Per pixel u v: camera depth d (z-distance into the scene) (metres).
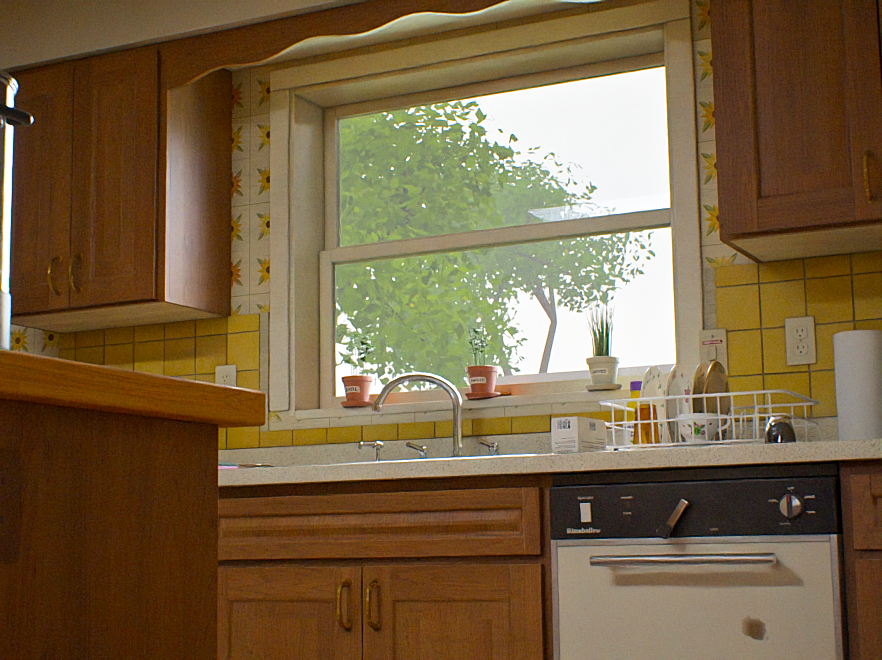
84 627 1.688
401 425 4.124
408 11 3.916
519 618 3.265
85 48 4.348
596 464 3.192
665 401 3.439
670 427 3.468
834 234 3.421
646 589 3.137
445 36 4.223
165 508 1.834
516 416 3.976
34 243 4.366
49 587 1.643
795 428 3.632
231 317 4.418
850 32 3.373
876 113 3.325
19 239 4.398
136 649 1.764
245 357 4.379
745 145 3.450
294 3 4.040
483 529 3.335
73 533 1.684
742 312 3.738
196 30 4.181
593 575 3.192
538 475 3.305
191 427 1.893
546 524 3.283
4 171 1.779
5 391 1.551
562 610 3.214
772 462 3.027
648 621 3.127
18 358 1.570
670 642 3.101
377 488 3.480
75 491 1.692
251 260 4.423
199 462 1.902
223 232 4.428
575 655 3.189
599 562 3.123
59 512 1.666
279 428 4.309
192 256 4.283
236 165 4.488
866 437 3.428
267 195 4.425
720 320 3.760
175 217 4.226
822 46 3.399
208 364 4.434
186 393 1.822
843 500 3.007
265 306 4.381
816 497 2.998
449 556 3.377
